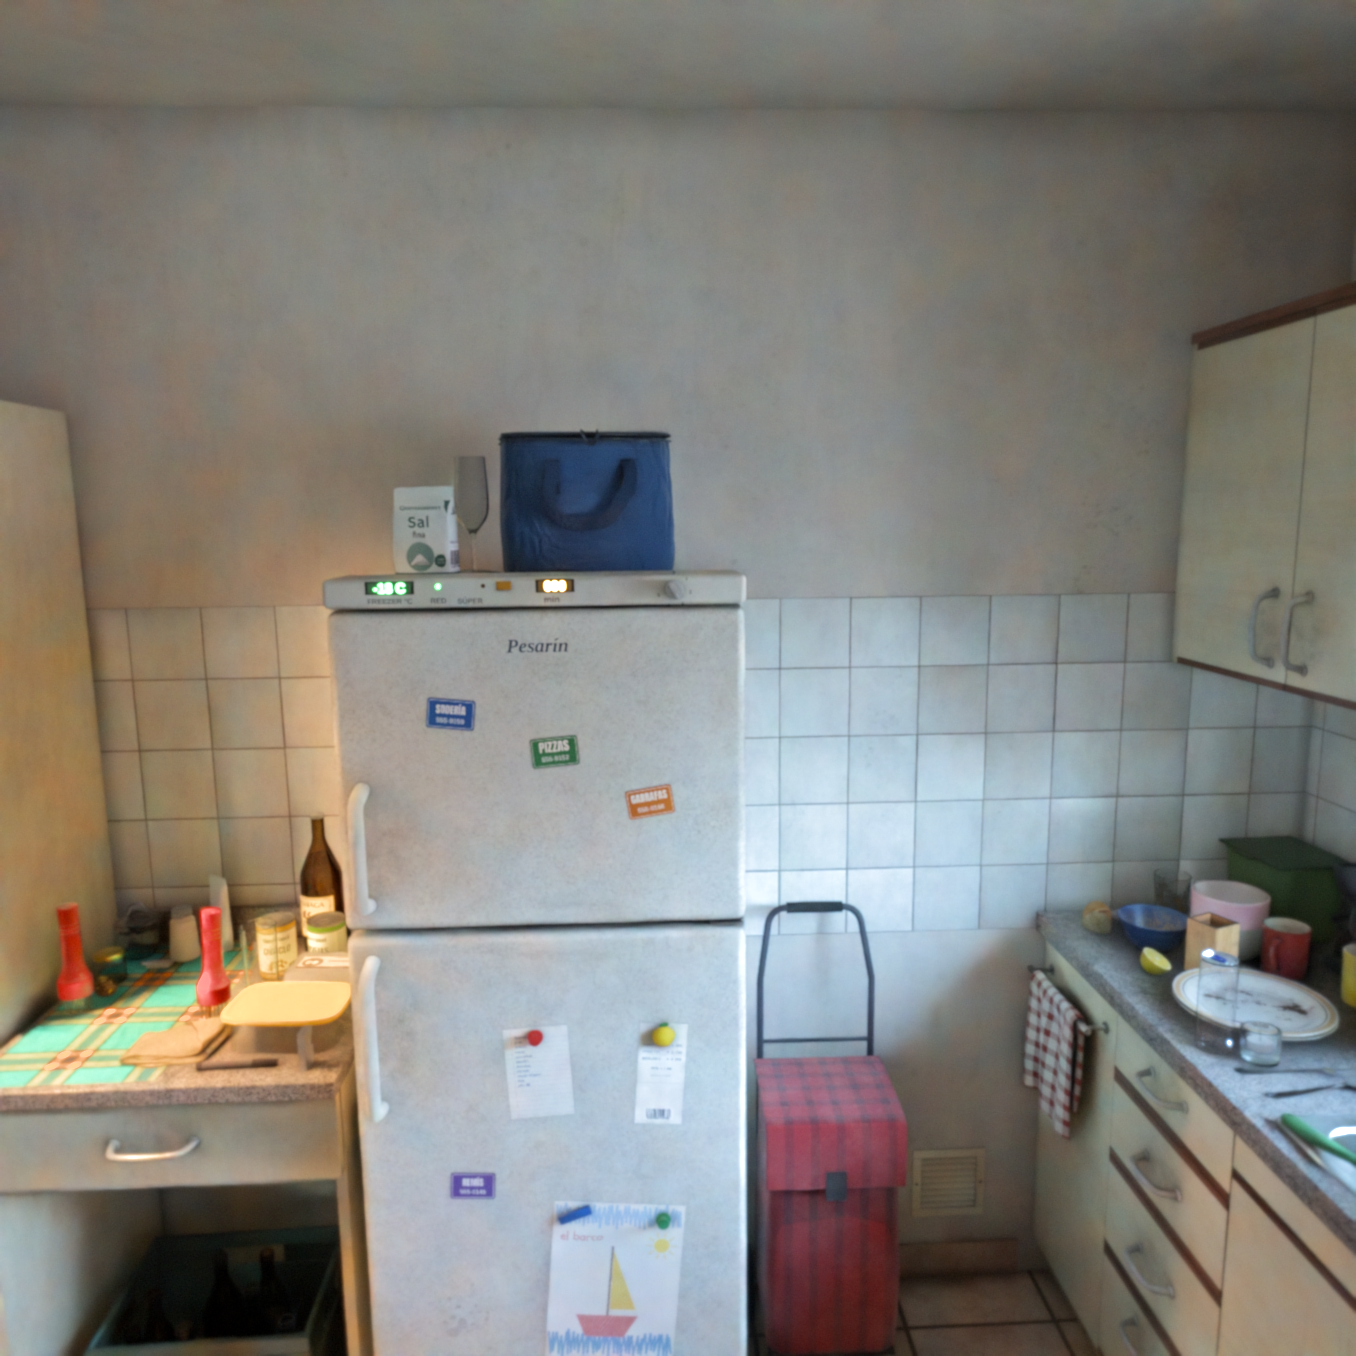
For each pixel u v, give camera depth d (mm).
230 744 2145
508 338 2045
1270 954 1910
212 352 2024
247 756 2151
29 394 2020
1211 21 1663
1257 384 1882
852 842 2241
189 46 1709
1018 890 2276
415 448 2070
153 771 2146
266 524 2080
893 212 2041
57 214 1971
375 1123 1590
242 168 1974
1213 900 2011
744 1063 1609
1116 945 2100
